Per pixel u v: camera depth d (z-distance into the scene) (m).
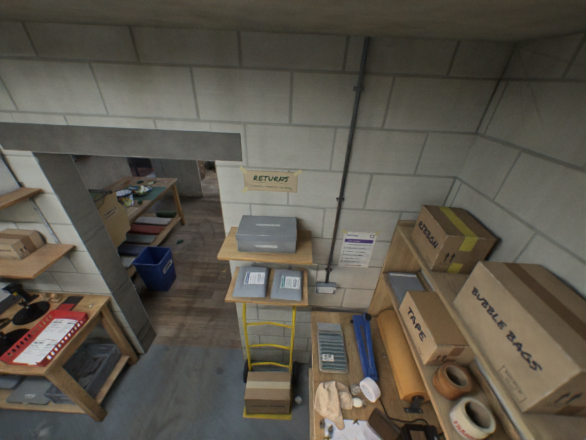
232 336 2.536
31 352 1.462
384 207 1.348
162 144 1.197
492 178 1.007
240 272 1.519
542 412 0.589
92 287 1.829
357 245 1.500
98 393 1.905
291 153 1.201
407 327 1.199
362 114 1.090
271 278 1.542
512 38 0.841
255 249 1.235
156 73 1.033
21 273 1.342
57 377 1.495
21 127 1.179
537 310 0.603
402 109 1.071
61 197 1.420
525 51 0.888
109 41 0.977
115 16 0.771
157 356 2.329
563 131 0.745
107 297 1.839
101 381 1.935
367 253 1.532
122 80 1.052
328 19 0.683
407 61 0.974
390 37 0.931
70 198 1.477
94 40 0.977
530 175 0.843
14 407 1.807
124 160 3.910
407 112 1.077
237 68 1.012
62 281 1.805
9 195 1.263
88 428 1.846
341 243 1.500
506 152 0.945
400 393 1.286
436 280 0.981
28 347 1.487
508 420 0.857
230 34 0.949
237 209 1.394
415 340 1.122
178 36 0.959
